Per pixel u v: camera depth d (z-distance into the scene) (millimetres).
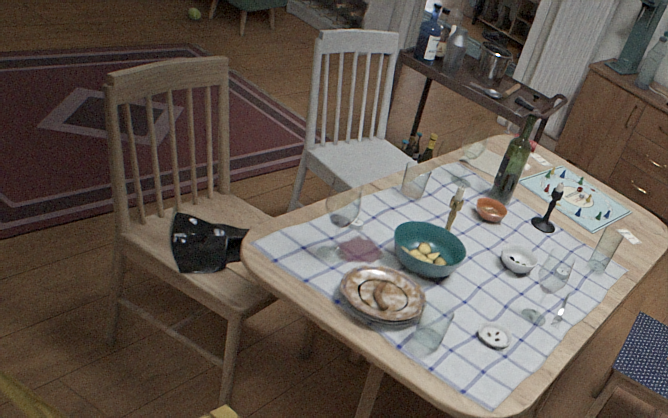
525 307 1815
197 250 1873
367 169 2610
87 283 2255
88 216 2481
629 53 3975
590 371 2980
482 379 1535
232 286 1854
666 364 2407
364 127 3871
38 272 2210
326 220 1756
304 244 1648
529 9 6198
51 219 2398
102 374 2022
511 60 3037
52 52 3189
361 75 4400
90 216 2485
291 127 3538
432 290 1710
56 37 3310
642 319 2575
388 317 1515
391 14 4683
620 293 2071
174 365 2146
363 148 2722
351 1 4749
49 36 3292
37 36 3250
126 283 2320
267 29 4362
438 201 2055
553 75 4281
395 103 4282
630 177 4046
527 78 4496
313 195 3159
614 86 3855
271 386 2234
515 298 1828
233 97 3535
